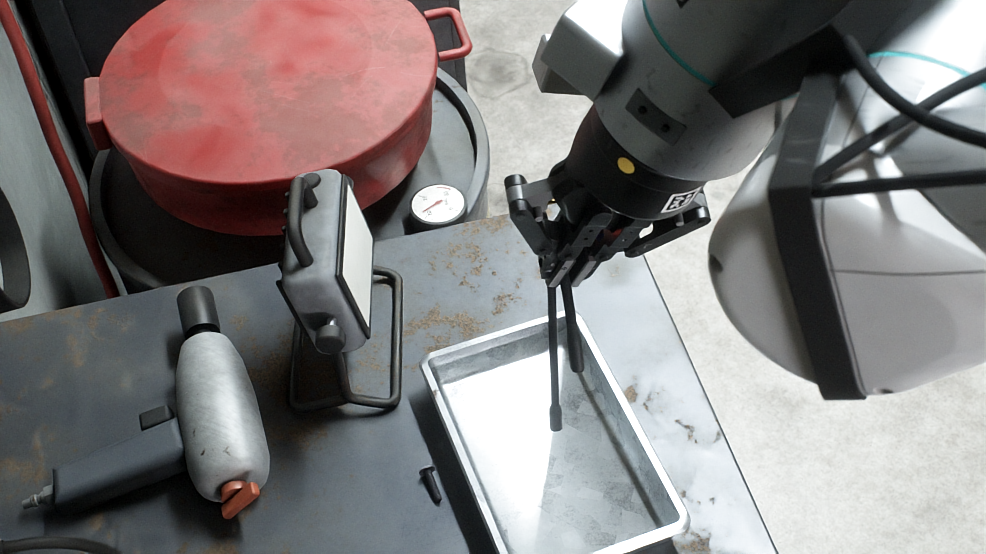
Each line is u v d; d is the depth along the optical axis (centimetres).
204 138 136.5
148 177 140.0
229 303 119.9
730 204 46.8
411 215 148.3
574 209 72.6
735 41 55.5
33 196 155.5
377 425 110.0
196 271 146.9
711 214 249.6
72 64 178.8
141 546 103.1
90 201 153.0
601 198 68.9
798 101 48.0
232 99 140.0
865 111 46.4
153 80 142.9
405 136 141.6
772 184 43.7
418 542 102.3
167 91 141.4
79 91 182.4
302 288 100.5
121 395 113.3
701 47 56.7
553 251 77.6
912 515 203.9
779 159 45.0
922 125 42.0
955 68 47.7
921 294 43.2
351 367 114.3
